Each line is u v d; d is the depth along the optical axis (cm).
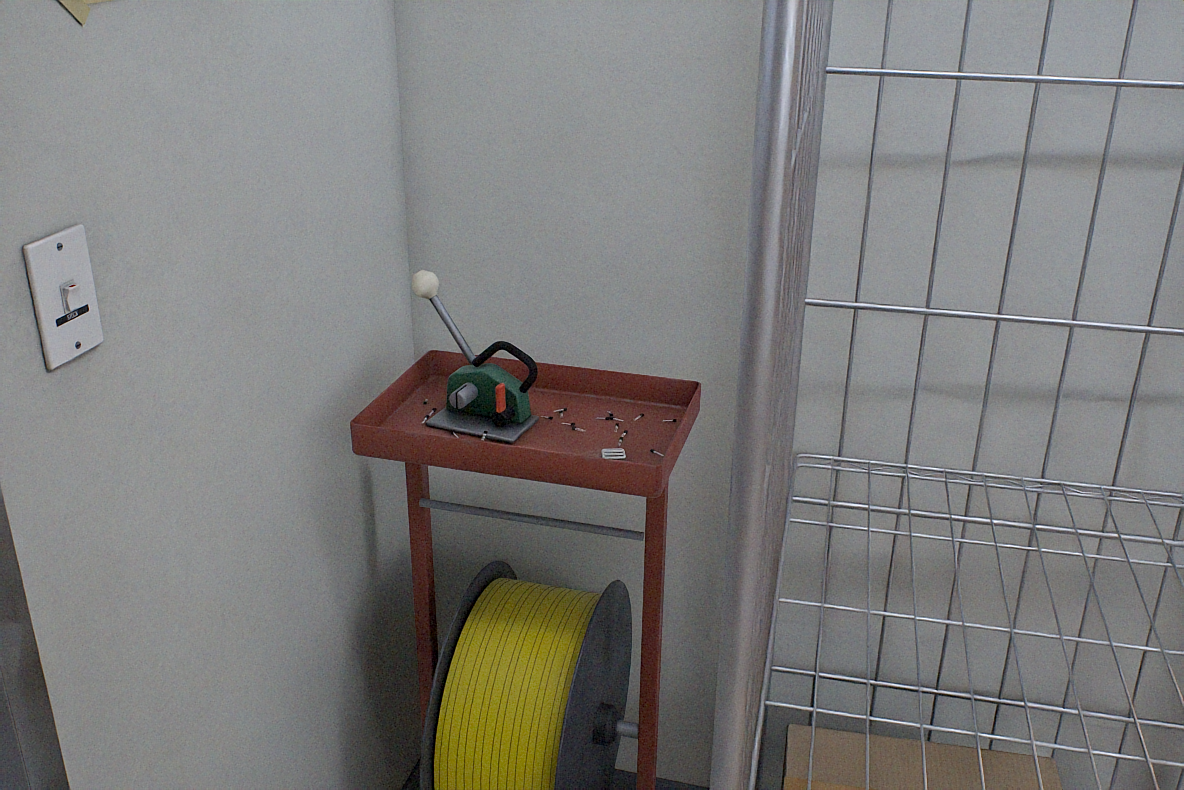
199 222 122.8
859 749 165.2
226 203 127.2
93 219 106.6
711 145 156.8
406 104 166.6
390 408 154.0
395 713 193.7
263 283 136.7
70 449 107.4
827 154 153.1
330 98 147.0
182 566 127.5
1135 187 144.4
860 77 148.1
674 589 187.1
